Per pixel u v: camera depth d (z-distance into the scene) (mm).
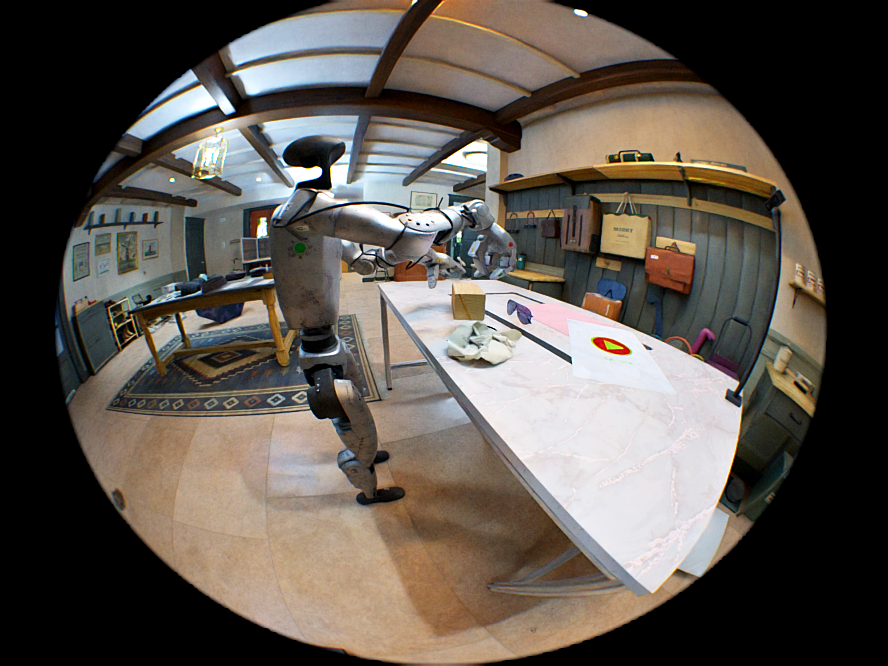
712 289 710
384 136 2215
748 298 470
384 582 336
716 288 681
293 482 715
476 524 625
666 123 465
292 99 835
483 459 974
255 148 1505
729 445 128
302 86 757
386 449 1012
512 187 2003
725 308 638
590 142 1135
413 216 316
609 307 1249
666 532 69
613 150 1002
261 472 709
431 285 640
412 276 5217
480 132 1706
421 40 420
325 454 922
